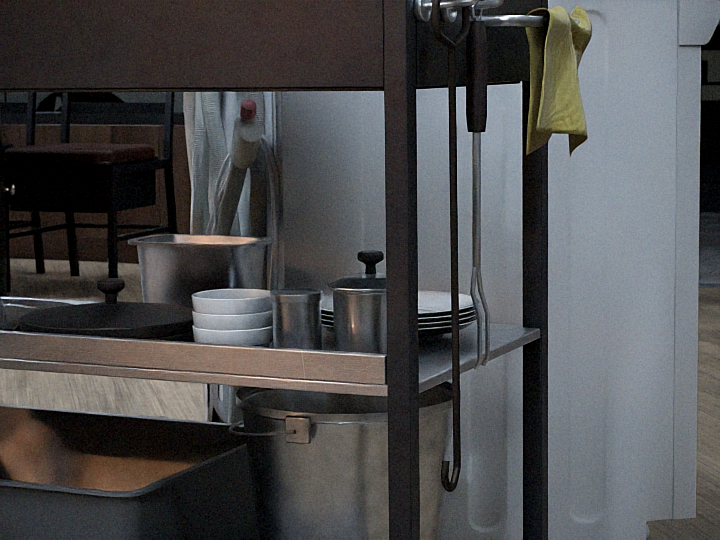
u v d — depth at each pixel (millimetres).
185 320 2009
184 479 2066
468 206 2424
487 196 2431
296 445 1955
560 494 2507
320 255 2373
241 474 2202
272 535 2012
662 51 2474
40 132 6561
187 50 1817
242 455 2196
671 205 2504
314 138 2353
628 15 2455
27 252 6638
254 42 1785
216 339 1913
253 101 2354
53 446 2426
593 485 2523
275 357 1813
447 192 2412
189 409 3749
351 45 1741
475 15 1879
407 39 1714
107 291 2044
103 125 6445
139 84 1845
